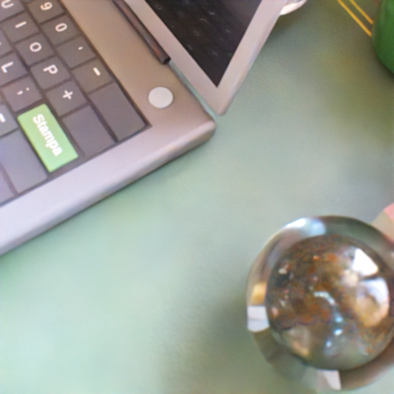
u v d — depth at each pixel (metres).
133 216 0.355
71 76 0.388
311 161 0.382
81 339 0.313
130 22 0.410
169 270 0.337
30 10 0.416
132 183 0.367
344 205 0.366
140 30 0.404
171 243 0.347
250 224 0.356
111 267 0.336
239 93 0.409
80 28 0.411
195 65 0.375
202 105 0.382
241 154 0.382
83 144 0.359
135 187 0.366
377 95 0.414
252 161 0.380
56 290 0.327
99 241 0.345
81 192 0.343
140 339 0.315
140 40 0.408
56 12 0.416
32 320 0.317
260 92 0.410
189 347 0.314
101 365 0.306
